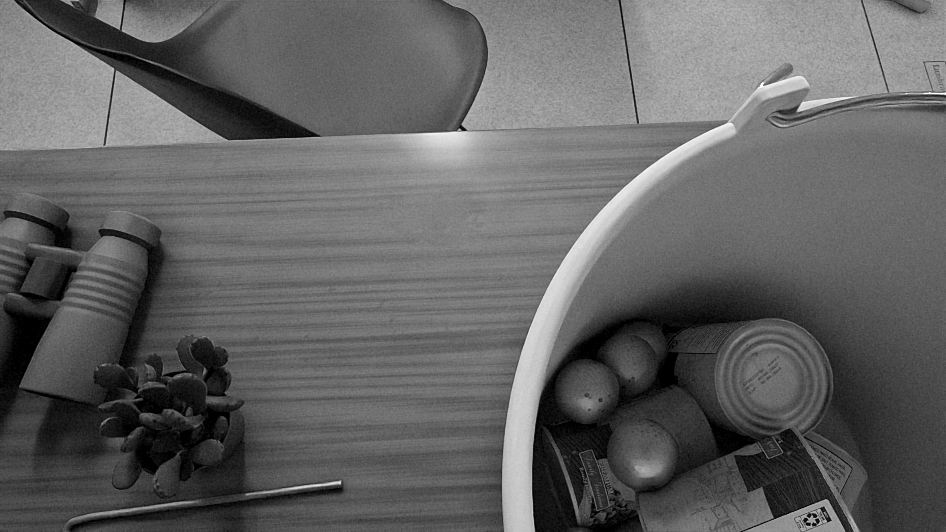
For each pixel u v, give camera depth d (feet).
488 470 1.612
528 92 5.002
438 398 1.666
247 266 1.770
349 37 3.600
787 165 1.002
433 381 1.679
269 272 1.765
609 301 1.328
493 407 1.661
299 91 3.509
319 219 1.817
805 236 1.230
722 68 5.099
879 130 0.914
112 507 1.571
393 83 3.513
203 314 1.725
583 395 1.365
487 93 4.993
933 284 1.188
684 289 1.499
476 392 1.672
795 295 1.447
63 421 1.633
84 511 1.567
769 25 5.235
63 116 4.873
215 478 1.596
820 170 1.024
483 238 1.806
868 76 5.097
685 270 1.376
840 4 5.312
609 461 1.304
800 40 5.194
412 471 1.608
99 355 1.553
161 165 1.861
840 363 1.544
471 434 1.639
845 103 0.850
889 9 5.304
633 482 1.266
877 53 5.170
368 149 1.888
